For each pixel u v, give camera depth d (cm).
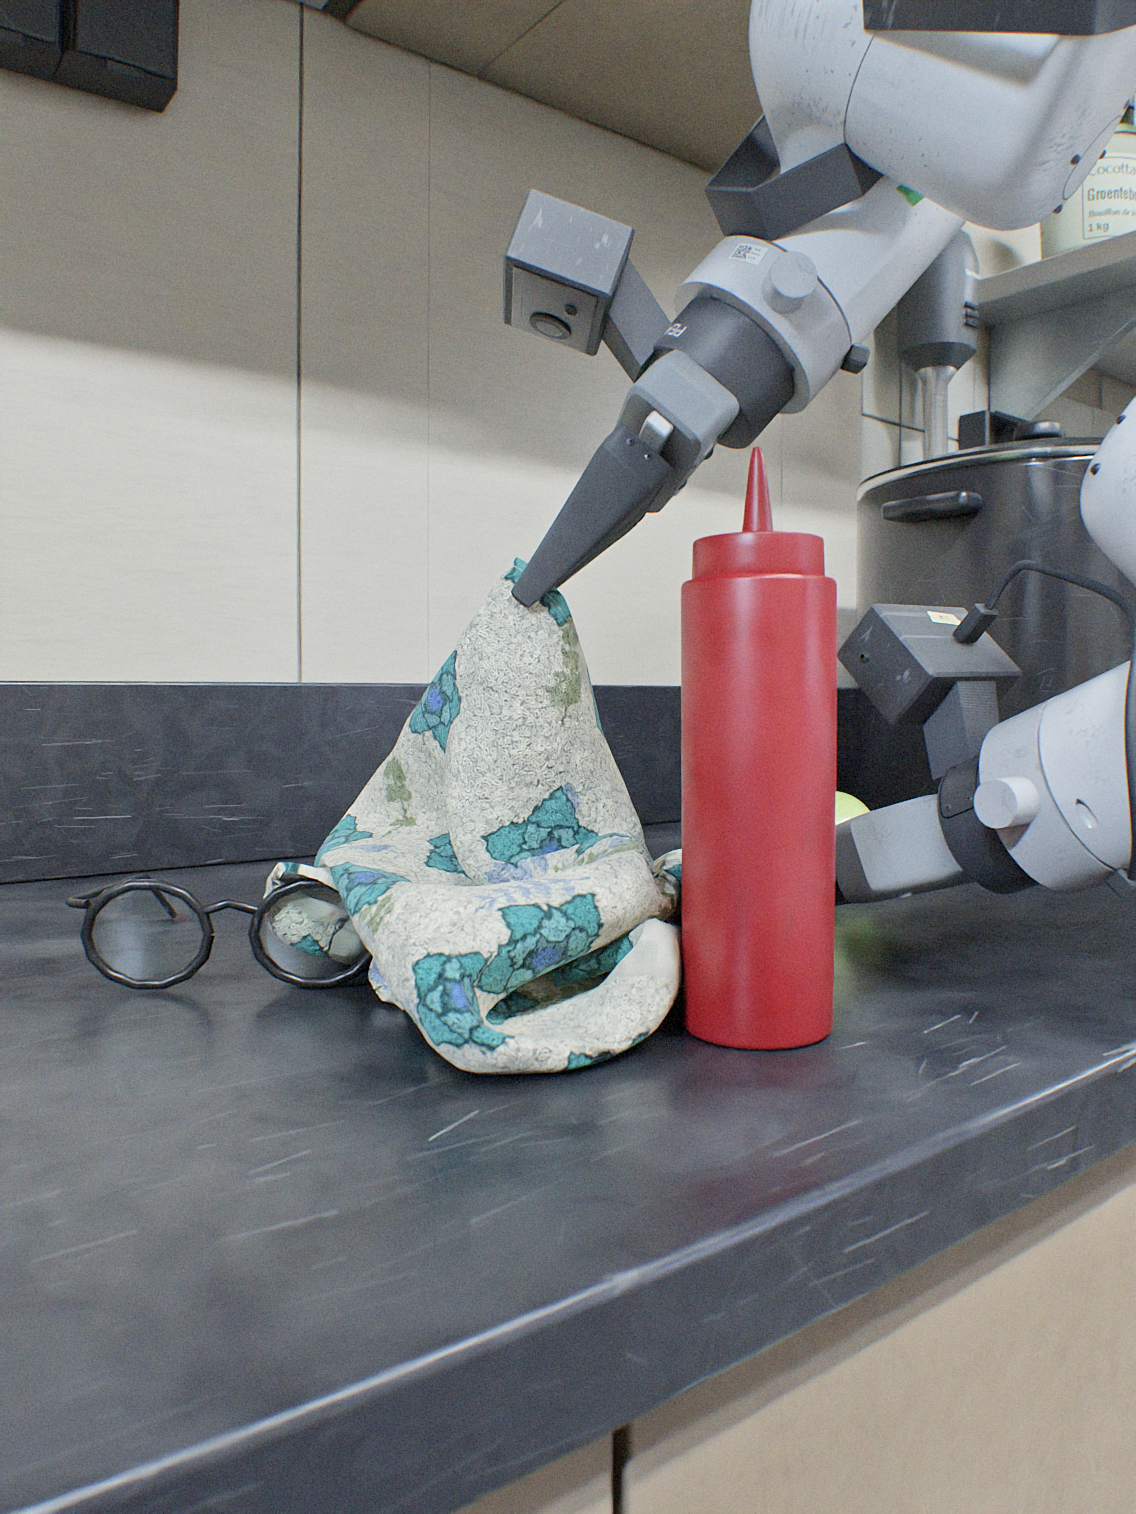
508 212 88.0
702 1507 25.9
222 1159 26.9
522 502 90.2
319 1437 17.5
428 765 47.7
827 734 35.8
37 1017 38.6
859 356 44.1
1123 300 116.5
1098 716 37.1
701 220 101.2
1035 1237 35.2
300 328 77.7
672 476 43.7
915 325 111.7
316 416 78.7
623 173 95.1
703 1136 28.6
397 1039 36.7
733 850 35.3
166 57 65.7
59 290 67.5
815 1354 28.3
